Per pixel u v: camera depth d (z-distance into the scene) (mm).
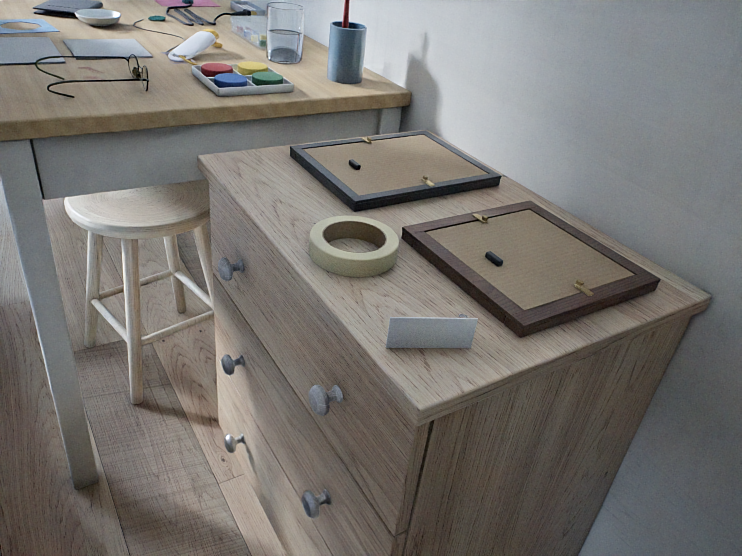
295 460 859
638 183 789
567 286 682
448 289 680
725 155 690
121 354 1554
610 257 747
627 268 729
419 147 997
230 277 862
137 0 1563
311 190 856
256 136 1042
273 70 1111
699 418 786
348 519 737
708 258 731
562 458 773
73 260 1882
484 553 797
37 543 1117
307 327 722
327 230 725
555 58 858
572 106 851
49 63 1044
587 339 629
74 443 1154
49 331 1011
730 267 711
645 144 769
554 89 871
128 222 1222
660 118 745
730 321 724
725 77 673
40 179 896
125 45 1180
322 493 782
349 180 859
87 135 899
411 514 640
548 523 868
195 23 1419
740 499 762
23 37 1148
